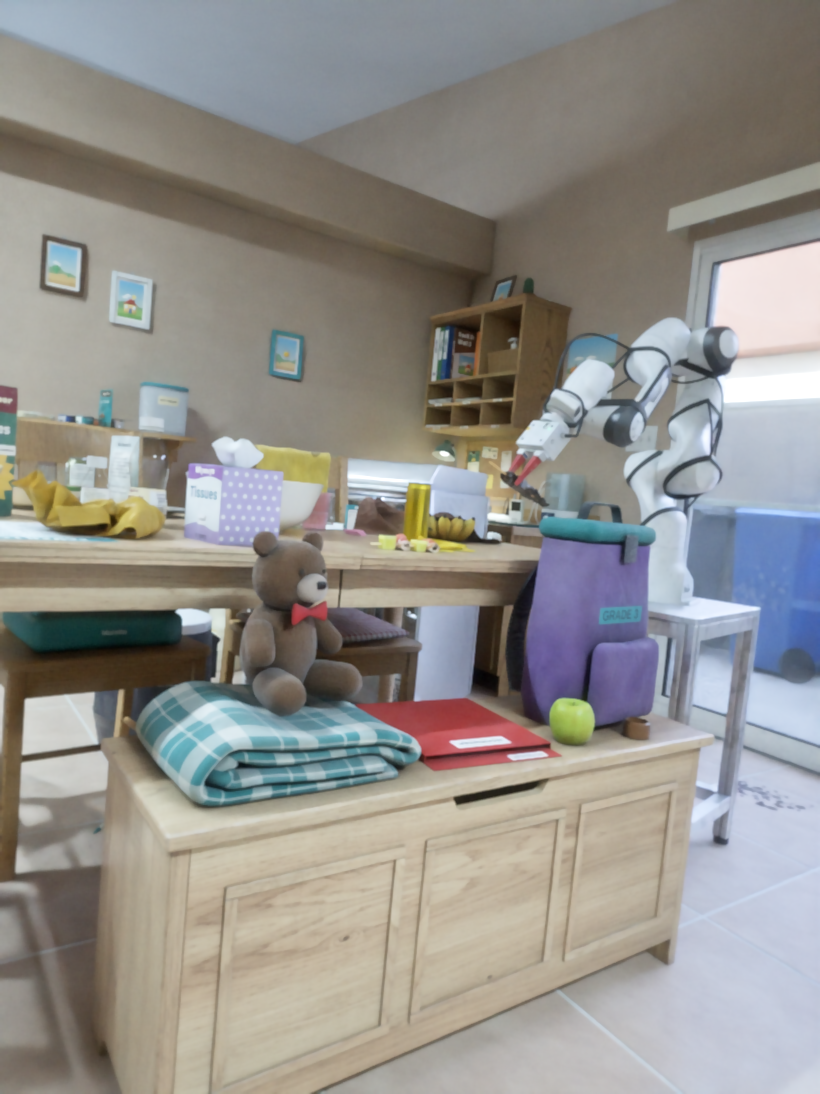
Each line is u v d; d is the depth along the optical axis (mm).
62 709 2577
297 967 947
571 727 1238
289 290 3702
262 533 1023
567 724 1241
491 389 3789
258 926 908
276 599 1030
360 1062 1023
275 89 5245
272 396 3715
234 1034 907
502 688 3275
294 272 3706
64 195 3096
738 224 2949
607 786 1260
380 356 4039
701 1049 1208
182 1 4162
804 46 2754
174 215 3353
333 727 1019
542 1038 1199
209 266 3466
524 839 1159
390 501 2631
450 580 1462
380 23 3964
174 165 3173
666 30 3268
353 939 993
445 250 4004
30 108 2854
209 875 864
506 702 1484
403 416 4167
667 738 1342
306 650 1069
